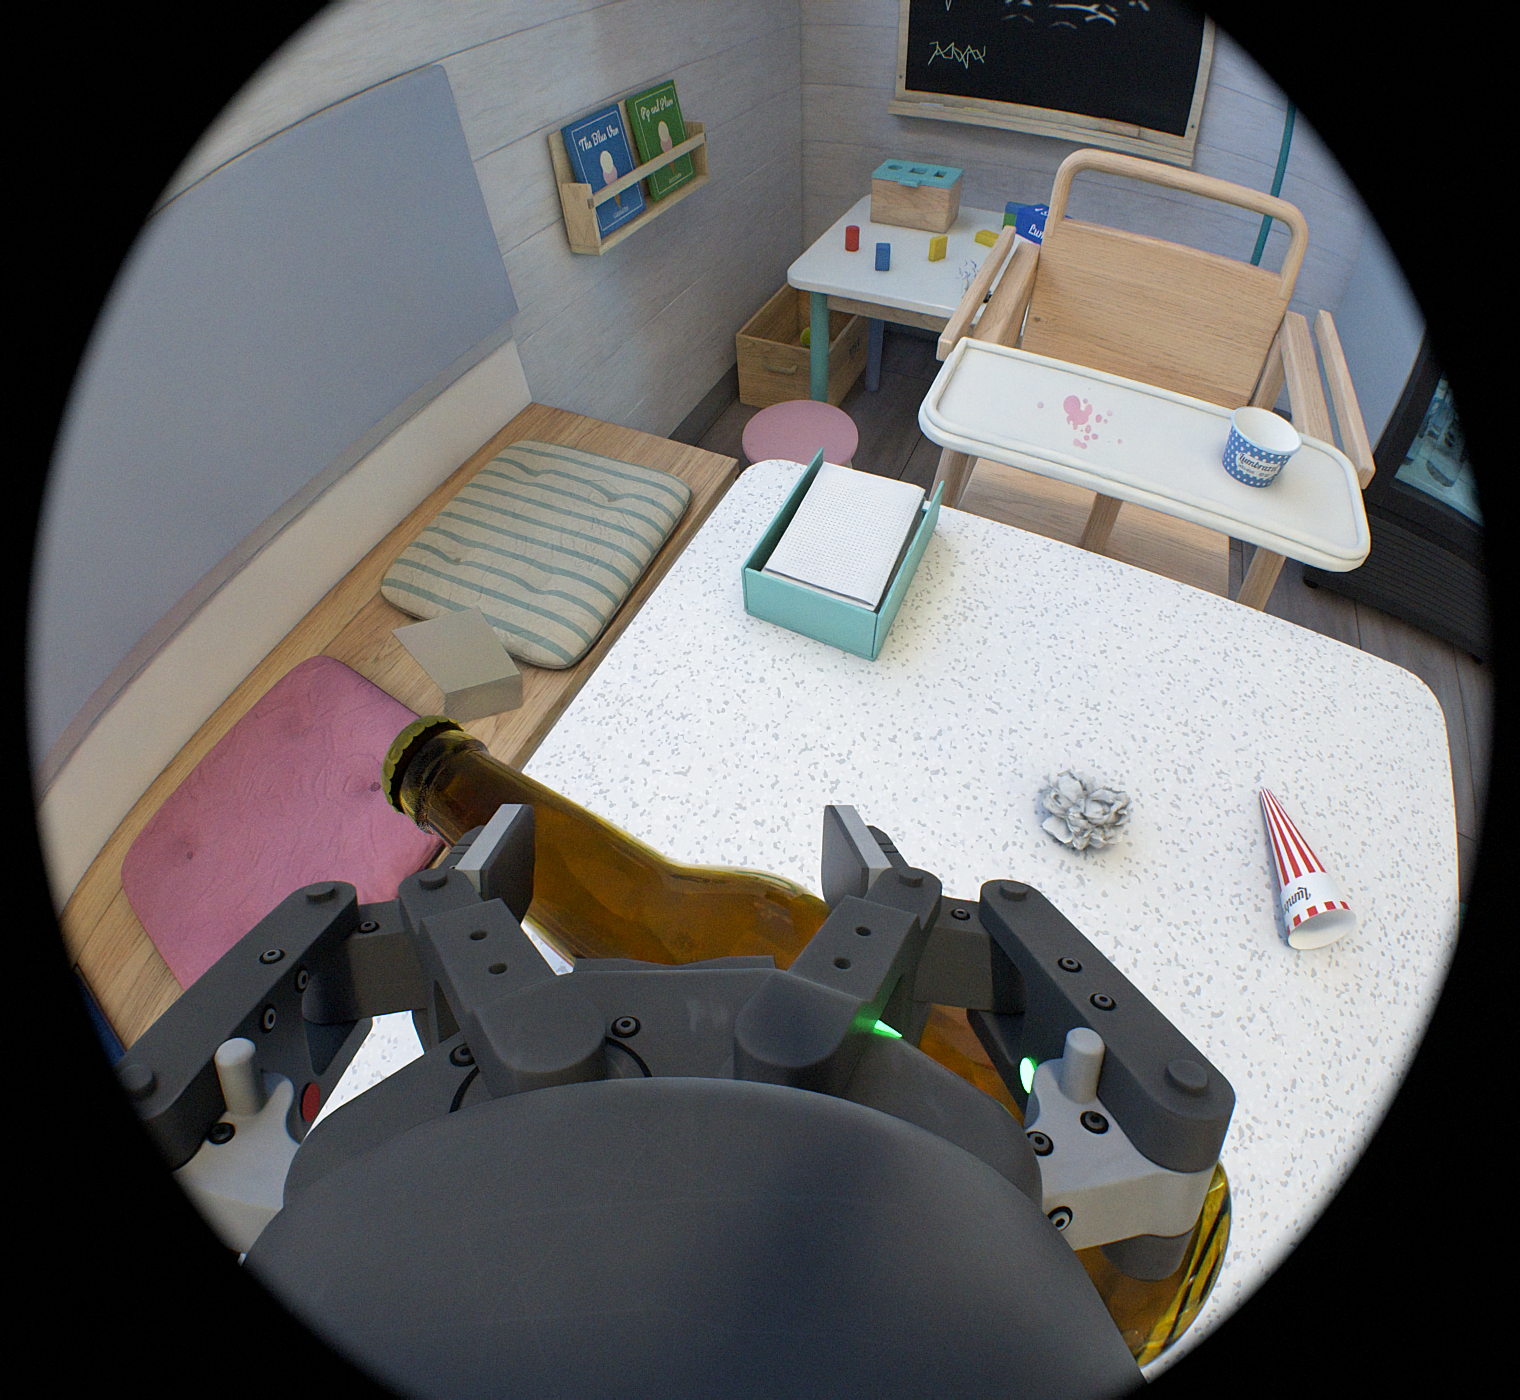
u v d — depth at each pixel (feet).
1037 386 1.945
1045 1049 0.305
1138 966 1.074
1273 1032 0.985
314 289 2.558
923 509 1.712
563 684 2.750
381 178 2.659
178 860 2.217
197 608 2.570
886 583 1.525
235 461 2.468
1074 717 1.373
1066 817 1.167
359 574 3.238
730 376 6.590
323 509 3.011
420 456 3.444
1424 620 4.248
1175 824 1.218
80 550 1.979
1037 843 1.218
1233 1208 0.843
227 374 2.339
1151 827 1.219
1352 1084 0.911
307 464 2.763
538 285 3.969
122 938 2.142
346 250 2.630
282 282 2.425
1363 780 1.233
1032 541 1.689
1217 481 1.658
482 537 3.117
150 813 2.469
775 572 1.508
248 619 2.810
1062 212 2.526
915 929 0.327
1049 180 5.581
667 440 3.736
